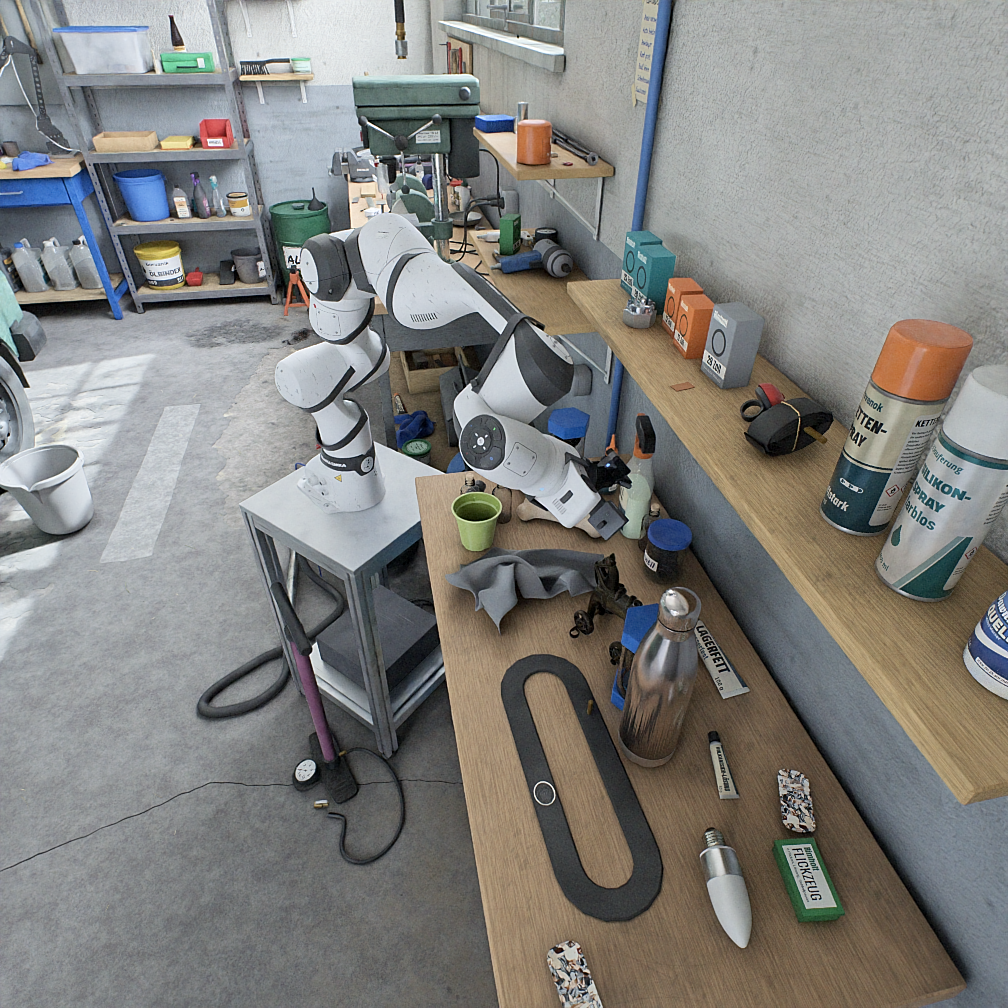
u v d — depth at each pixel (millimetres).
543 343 840
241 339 4052
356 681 1843
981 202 601
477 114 1979
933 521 534
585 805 859
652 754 870
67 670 2075
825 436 790
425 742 1883
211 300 4558
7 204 3778
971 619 559
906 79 667
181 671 2075
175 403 3420
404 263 934
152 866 1613
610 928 747
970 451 492
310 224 4252
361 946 1480
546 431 2357
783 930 746
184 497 2787
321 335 1254
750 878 790
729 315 840
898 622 556
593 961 721
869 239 741
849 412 805
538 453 841
